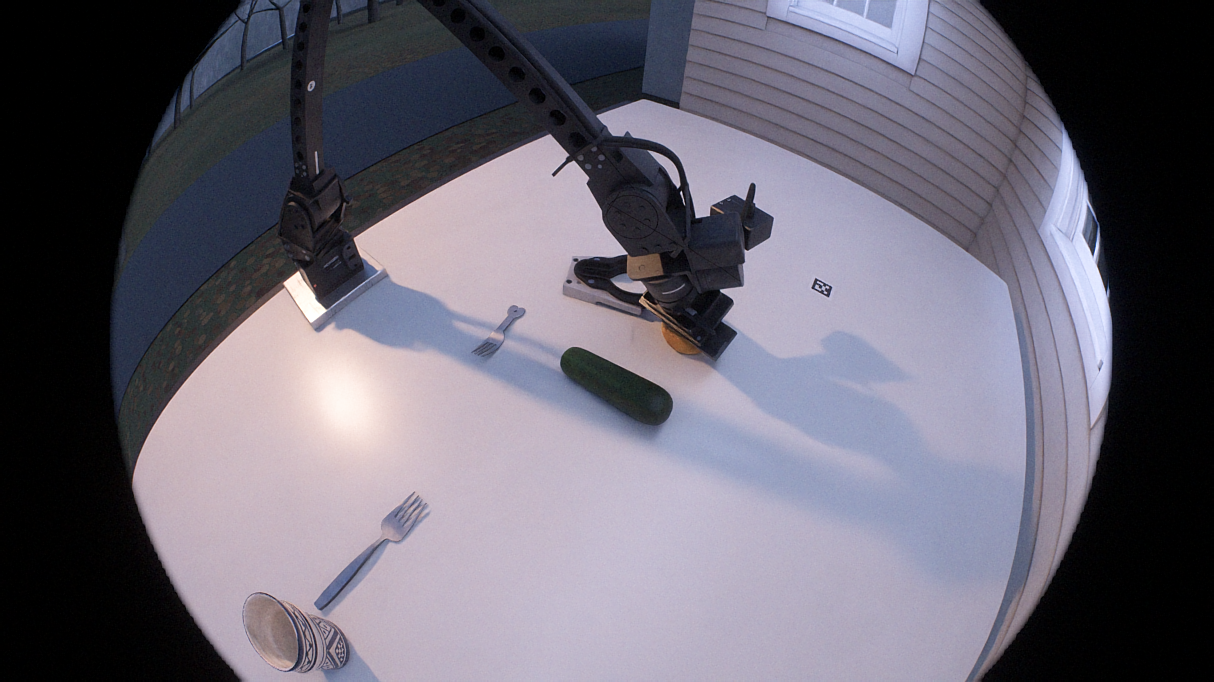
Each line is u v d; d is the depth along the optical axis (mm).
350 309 573
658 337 576
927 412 516
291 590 305
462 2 237
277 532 345
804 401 521
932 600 330
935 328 639
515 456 451
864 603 345
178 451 362
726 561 387
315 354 514
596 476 444
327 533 361
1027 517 463
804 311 632
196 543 285
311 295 565
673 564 384
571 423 484
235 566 295
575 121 316
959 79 1092
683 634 336
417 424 464
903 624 318
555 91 298
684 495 434
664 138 1019
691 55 1928
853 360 573
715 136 1066
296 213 439
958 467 453
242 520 339
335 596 314
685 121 1123
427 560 364
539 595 356
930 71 1189
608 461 456
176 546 257
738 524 414
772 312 624
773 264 702
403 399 484
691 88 2073
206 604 226
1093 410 303
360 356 519
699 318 471
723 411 506
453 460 441
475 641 317
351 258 568
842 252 754
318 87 341
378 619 312
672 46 3324
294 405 457
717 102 2048
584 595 359
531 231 713
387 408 473
